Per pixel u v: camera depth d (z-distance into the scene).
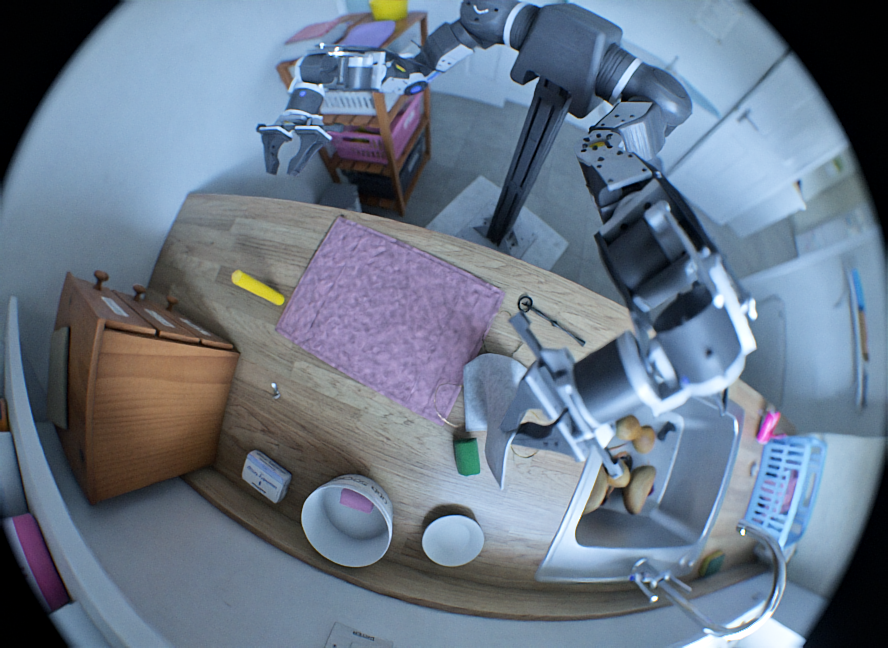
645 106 0.179
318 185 1.146
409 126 1.016
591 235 1.409
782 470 0.304
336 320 0.450
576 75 0.227
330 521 0.420
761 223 1.103
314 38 0.429
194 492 0.345
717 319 0.098
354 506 0.386
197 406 0.357
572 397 0.188
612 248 0.181
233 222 0.478
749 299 0.085
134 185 0.311
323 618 0.244
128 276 0.397
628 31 0.575
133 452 0.216
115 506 0.177
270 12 0.310
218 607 0.172
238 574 0.244
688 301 0.125
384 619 0.282
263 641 0.162
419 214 1.421
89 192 0.190
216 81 0.358
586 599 0.369
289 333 0.448
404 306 0.451
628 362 0.146
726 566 0.375
